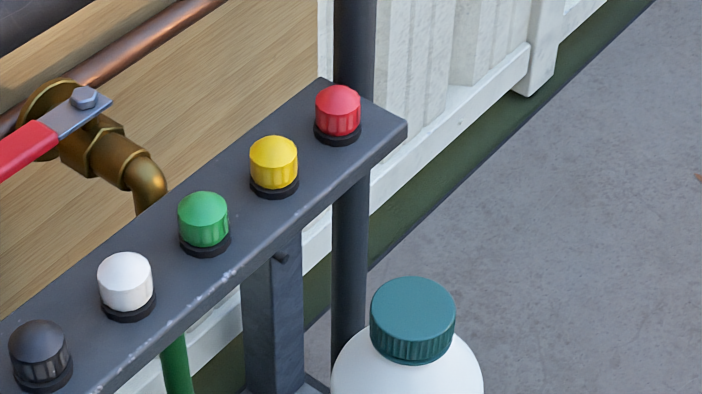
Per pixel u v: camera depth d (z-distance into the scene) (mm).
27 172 800
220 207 579
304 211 615
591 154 1643
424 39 1415
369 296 1458
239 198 619
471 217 1555
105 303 557
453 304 621
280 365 1291
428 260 1501
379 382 630
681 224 1552
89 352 547
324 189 625
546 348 1406
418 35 1399
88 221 878
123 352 547
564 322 1434
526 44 1655
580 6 1739
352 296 814
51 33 759
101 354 546
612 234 1537
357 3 645
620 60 1790
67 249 873
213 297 579
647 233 1540
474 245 1520
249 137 652
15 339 519
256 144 610
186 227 578
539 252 1513
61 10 459
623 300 1460
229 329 1333
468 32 1529
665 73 1770
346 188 639
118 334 555
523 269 1493
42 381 525
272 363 1282
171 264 586
